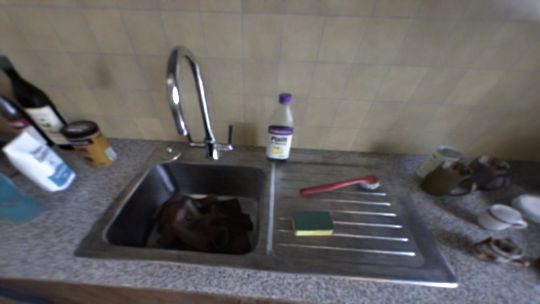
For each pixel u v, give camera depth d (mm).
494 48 513
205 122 629
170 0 488
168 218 702
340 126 713
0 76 665
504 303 419
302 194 632
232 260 471
